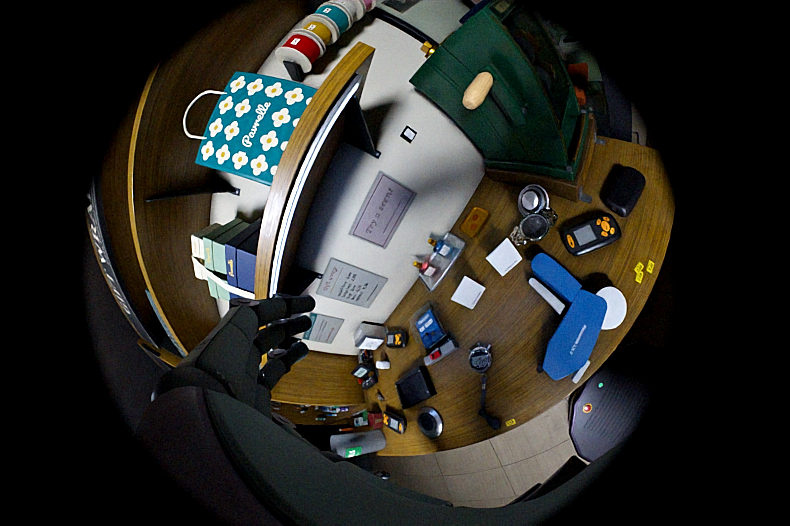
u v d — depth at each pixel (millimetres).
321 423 1194
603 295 81
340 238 428
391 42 130
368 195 379
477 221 401
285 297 84
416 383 392
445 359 360
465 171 391
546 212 218
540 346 177
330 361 711
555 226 197
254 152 139
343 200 372
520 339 219
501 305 283
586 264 129
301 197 204
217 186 227
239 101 83
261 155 145
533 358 180
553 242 200
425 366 406
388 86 221
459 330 360
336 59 149
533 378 161
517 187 293
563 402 293
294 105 122
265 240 151
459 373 308
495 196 359
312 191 273
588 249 119
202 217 235
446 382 325
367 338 577
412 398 377
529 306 224
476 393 246
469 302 342
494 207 358
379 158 332
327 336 649
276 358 77
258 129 123
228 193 262
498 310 286
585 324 100
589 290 118
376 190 376
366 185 365
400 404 416
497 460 372
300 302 95
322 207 368
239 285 214
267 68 110
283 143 148
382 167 347
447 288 444
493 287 315
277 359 76
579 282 139
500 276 305
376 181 363
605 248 93
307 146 114
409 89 231
